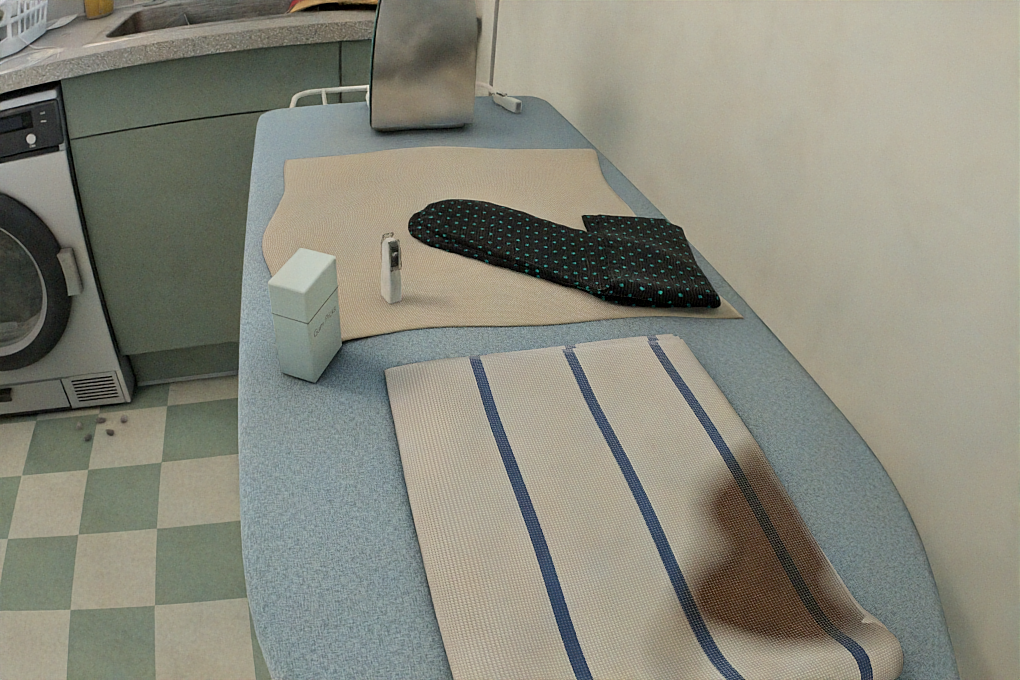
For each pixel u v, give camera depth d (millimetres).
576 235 571
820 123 472
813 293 512
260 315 460
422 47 684
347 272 511
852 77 428
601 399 414
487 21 1256
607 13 778
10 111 1058
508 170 683
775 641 282
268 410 388
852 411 480
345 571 308
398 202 609
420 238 554
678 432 395
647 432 394
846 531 348
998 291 337
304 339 388
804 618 293
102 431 1507
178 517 1345
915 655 281
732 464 375
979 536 359
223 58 1200
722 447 385
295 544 316
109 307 1430
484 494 348
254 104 1281
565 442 383
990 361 349
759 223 568
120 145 1225
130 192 1293
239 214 1415
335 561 312
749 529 338
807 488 373
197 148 1293
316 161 672
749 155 566
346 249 537
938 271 384
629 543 330
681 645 283
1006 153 315
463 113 747
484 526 331
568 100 933
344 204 599
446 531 327
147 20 1448
